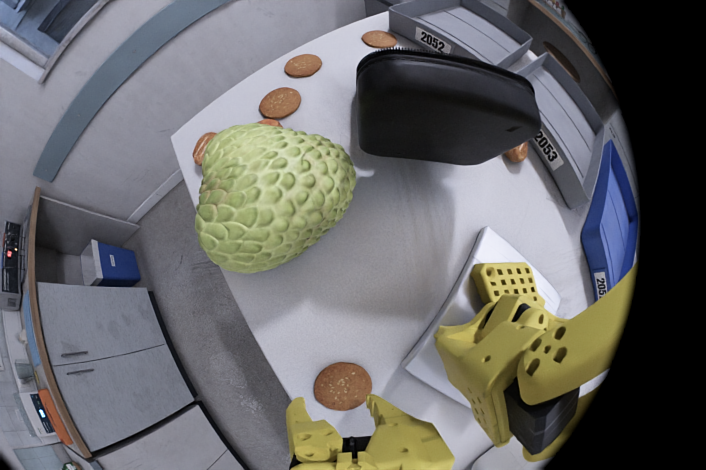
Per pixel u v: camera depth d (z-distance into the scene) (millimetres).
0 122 367
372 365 144
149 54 676
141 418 630
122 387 679
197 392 1094
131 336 933
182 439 697
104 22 432
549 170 103
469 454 68
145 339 1003
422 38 170
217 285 1211
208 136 234
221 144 116
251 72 1046
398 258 158
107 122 837
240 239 107
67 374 476
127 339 898
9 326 498
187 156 261
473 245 136
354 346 153
